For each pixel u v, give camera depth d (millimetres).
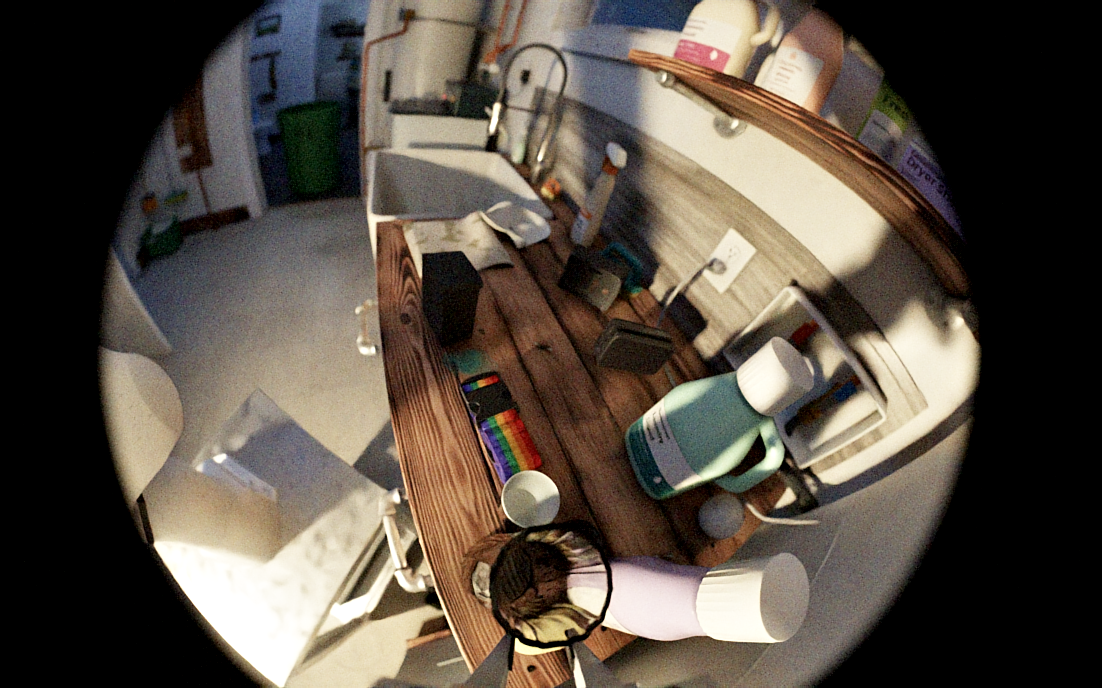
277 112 1532
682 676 167
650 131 606
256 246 1574
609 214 790
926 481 142
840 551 193
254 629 211
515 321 516
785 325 425
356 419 1153
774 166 387
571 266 569
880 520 175
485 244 610
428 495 307
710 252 544
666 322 644
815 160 295
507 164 1092
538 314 543
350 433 1107
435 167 1091
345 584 350
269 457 402
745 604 102
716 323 561
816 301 372
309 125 1619
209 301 1202
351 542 374
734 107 329
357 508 411
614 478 381
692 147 524
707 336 586
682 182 562
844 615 106
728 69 292
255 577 270
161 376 139
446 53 1175
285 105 2583
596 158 784
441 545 276
